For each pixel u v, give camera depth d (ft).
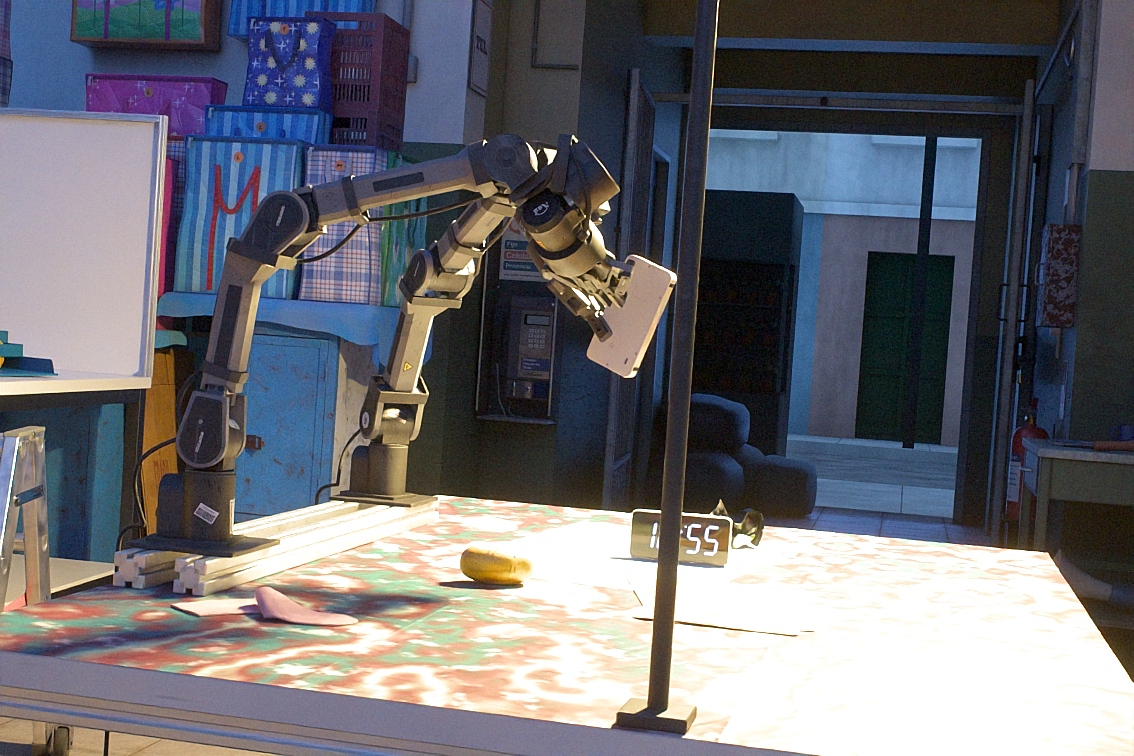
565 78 22.553
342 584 6.172
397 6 21.054
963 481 32.769
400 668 4.722
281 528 6.958
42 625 4.991
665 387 32.290
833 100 26.112
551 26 22.590
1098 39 19.173
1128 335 18.990
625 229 23.544
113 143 15.814
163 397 17.521
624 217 23.542
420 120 21.002
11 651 4.590
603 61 23.982
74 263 15.906
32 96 22.315
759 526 8.240
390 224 16.924
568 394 23.283
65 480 16.696
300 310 16.445
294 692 4.379
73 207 15.897
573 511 9.368
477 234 7.343
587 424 24.845
